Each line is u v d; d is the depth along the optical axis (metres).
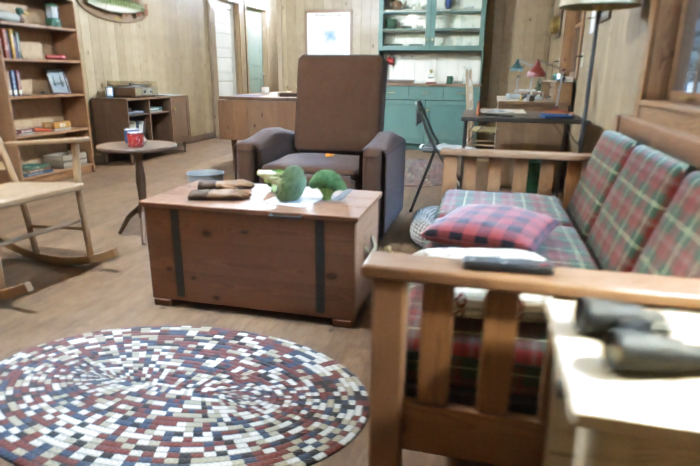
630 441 0.663
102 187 4.702
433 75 7.333
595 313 0.816
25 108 4.870
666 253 1.346
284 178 2.160
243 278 2.213
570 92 4.538
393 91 7.082
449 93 6.921
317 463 1.404
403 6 7.015
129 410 1.604
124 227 3.307
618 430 0.637
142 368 1.831
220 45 8.498
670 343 0.720
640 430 0.631
